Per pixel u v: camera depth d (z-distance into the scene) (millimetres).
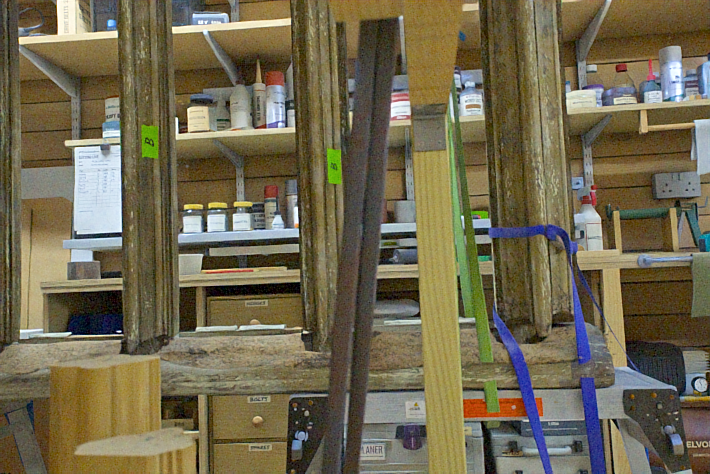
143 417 747
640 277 2362
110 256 2570
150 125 1543
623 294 2381
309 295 1462
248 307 2035
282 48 2384
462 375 1322
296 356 1412
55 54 2364
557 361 1303
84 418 710
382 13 516
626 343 2148
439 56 614
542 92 1411
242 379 1389
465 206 1347
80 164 2238
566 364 1298
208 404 2042
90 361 772
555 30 1429
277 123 2258
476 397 1322
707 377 2335
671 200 2390
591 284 2020
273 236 2139
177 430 709
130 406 739
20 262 1643
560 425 1953
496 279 1446
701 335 2347
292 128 2179
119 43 1573
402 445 1940
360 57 538
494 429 2060
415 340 1402
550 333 1391
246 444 2005
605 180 2416
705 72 2122
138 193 1505
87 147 2240
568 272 1389
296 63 1510
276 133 2184
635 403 1290
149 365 767
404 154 2492
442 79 685
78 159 2240
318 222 1420
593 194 2184
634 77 2433
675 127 2078
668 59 2163
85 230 2206
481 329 1325
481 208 2450
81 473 623
